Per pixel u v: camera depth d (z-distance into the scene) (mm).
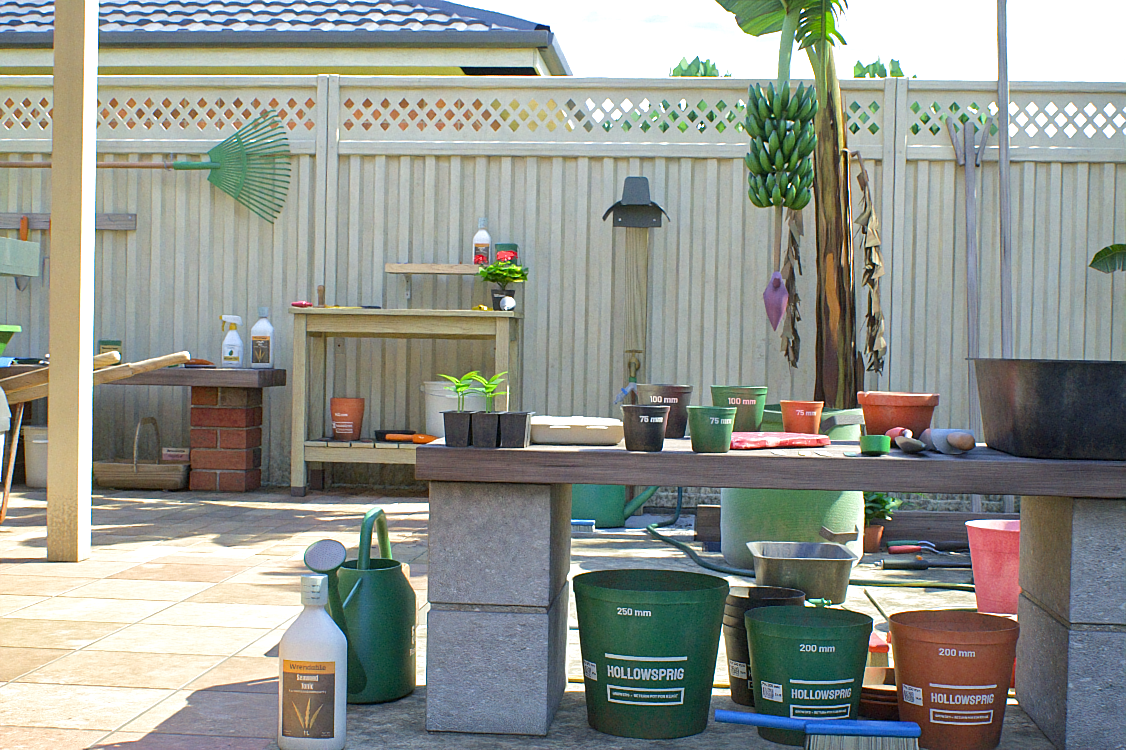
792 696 2411
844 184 6191
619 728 2460
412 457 6267
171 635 3243
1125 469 2295
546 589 2427
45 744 2339
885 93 6521
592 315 6689
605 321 6660
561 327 6693
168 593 3788
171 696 2680
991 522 4206
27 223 6818
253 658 3023
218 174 6730
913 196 6560
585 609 2481
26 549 4532
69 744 2343
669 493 6643
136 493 6299
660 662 2431
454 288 6714
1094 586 2355
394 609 2669
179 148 6790
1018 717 2643
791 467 2338
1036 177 6514
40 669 2875
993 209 6527
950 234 6527
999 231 6509
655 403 2756
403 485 6751
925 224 6535
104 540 4781
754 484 2343
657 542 5768
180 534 4978
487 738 2437
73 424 4274
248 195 6803
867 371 6203
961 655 2374
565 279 6696
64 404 4275
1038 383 2357
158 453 6611
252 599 3729
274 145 6754
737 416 2745
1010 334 6260
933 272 6560
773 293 5687
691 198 6626
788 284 6314
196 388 6396
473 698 2441
